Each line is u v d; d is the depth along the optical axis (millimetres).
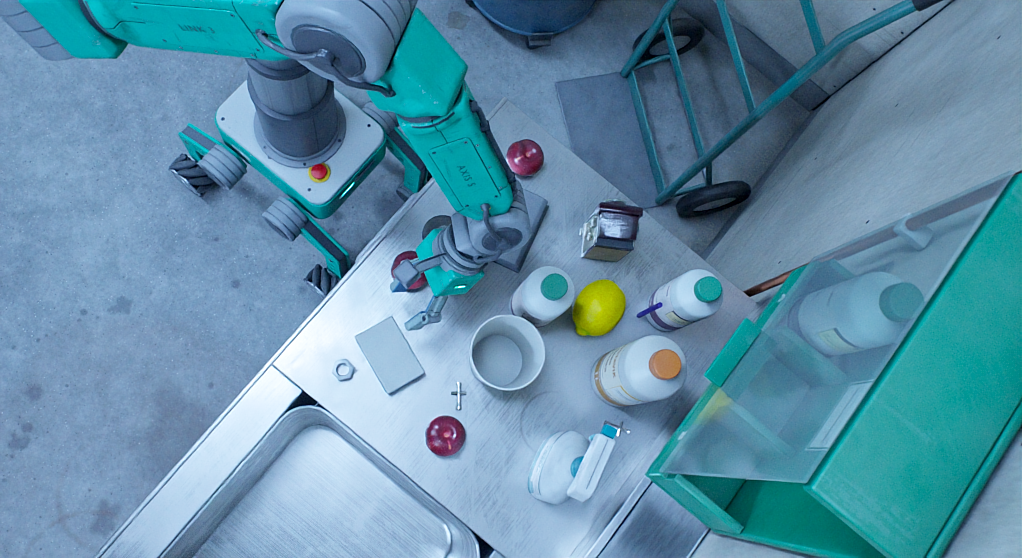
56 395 2086
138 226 2190
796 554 769
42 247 2149
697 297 1218
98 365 2112
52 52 887
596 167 2384
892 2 1999
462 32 2415
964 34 1590
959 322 621
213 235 2212
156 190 2214
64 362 2103
